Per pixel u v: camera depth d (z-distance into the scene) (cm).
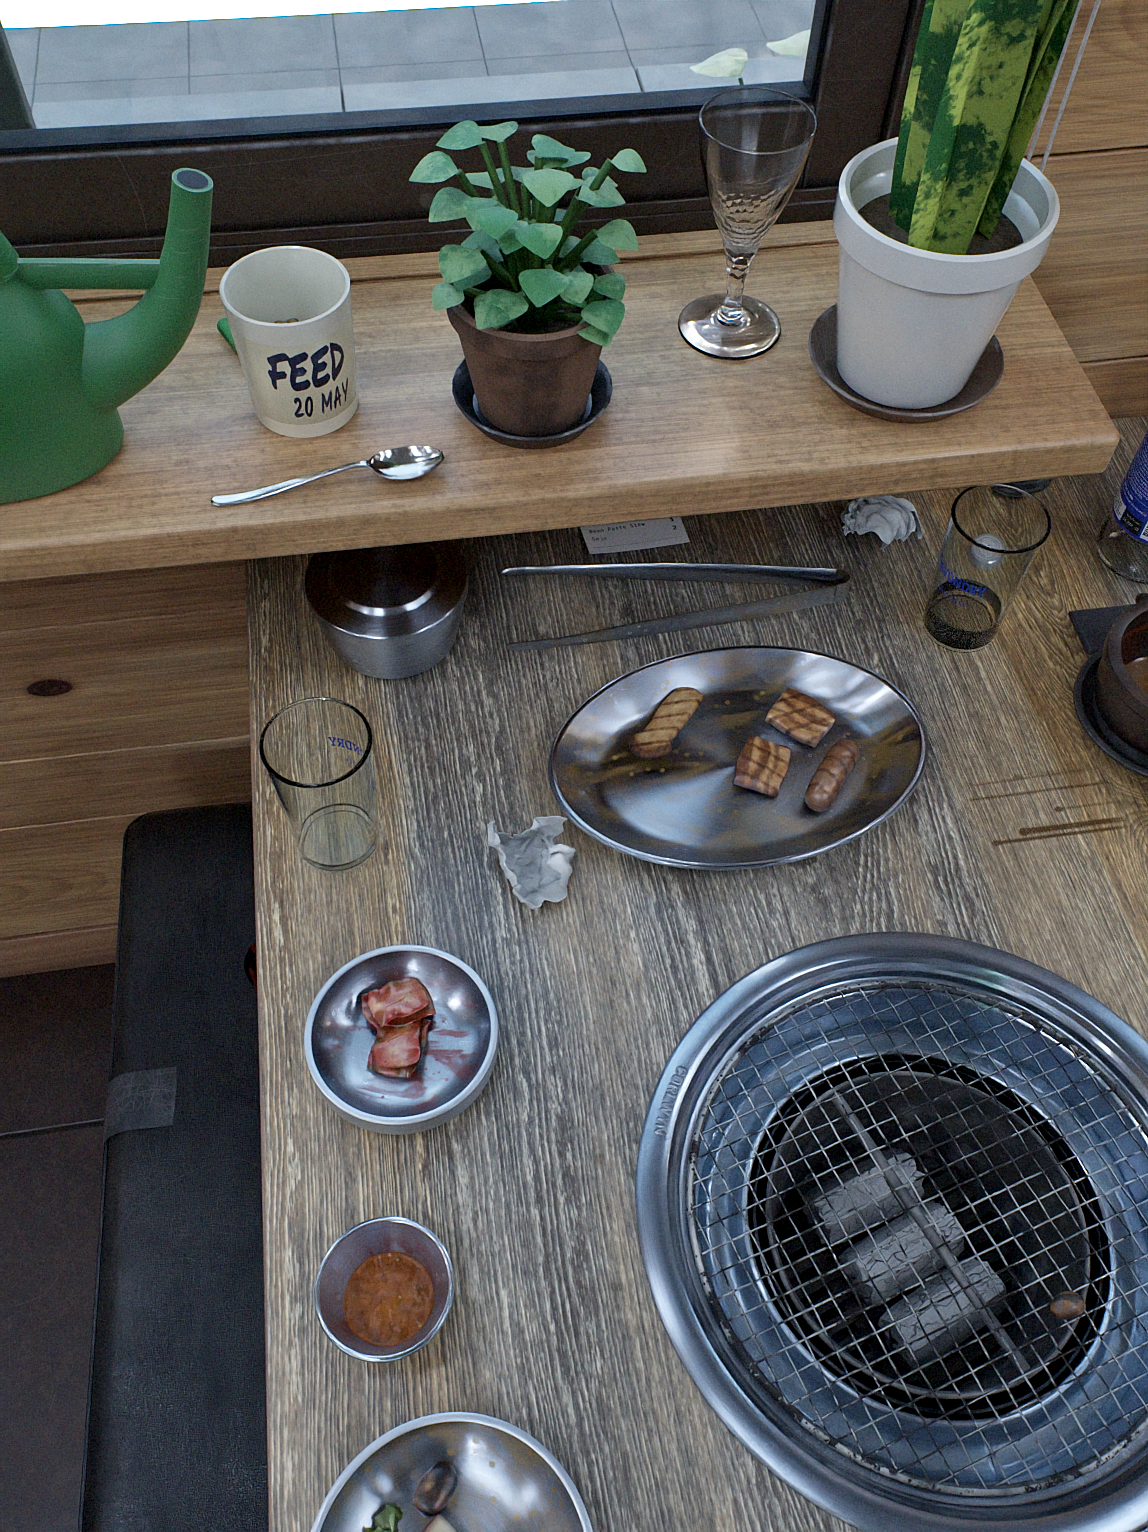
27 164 84.9
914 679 96.1
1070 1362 73.8
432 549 93.2
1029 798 90.4
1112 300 103.6
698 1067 78.9
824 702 94.5
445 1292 69.5
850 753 89.7
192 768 133.3
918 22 85.8
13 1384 135.4
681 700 92.8
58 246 88.9
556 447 82.8
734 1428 68.1
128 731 127.1
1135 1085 79.6
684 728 93.1
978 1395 72.6
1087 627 97.0
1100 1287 76.1
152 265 73.0
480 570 101.3
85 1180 146.8
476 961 82.8
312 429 82.3
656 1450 67.7
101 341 75.5
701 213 94.2
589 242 74.8
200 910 116.2
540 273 71.9
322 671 95.5
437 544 94.0
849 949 83.3
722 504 83.4
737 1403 68.6
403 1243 72.0
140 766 131.8
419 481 80.9
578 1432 68.1
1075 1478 68.2
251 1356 96.2
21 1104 151.5
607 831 86.6
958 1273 76.3
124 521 78.5
